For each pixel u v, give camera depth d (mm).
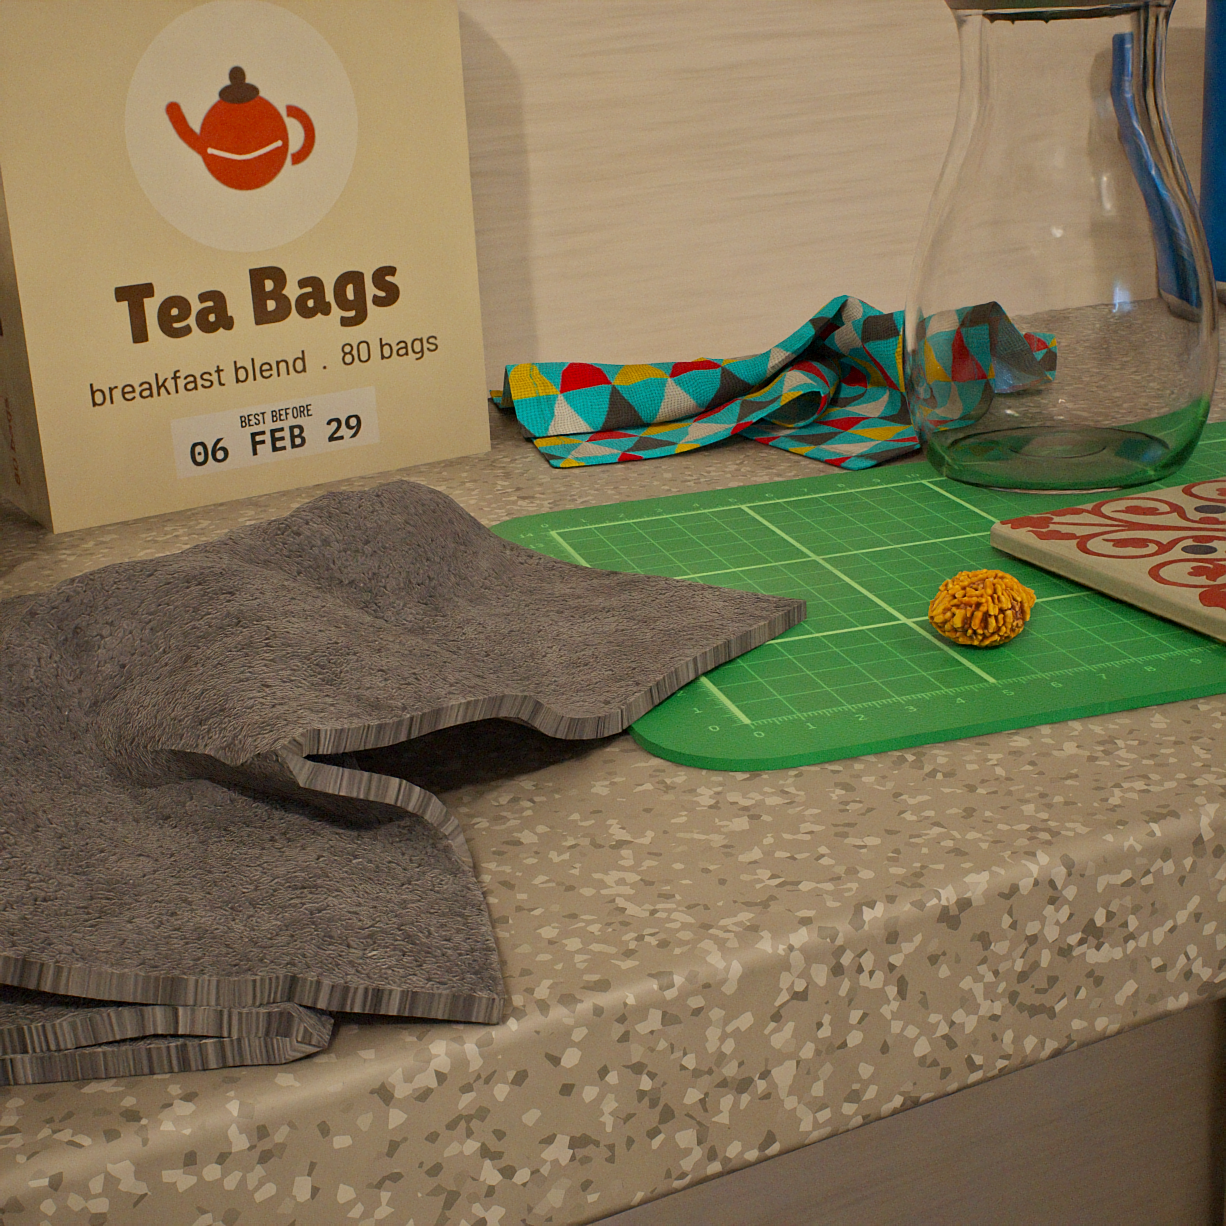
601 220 680
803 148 709
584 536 501
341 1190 278
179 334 544
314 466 573
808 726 374
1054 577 449
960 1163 869
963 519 496
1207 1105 933
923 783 353
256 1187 271
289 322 559
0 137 509
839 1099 315
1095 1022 337
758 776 360
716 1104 304
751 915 310
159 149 530
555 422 606
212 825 321
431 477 575
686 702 390
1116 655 400
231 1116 268
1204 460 535
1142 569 424
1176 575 419
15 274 520
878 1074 318
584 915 313
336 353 568
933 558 467
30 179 515
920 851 328
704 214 698
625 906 315
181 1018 274
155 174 531
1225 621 397
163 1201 265
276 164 547
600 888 322
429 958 288
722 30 683
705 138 690
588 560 481
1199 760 356
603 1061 292
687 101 684
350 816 324
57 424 534
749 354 720
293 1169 273
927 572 458
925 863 323
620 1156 298
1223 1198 955
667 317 701
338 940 287
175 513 553
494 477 571
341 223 560
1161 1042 908
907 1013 317
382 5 551
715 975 298
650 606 432
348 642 341
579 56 662
